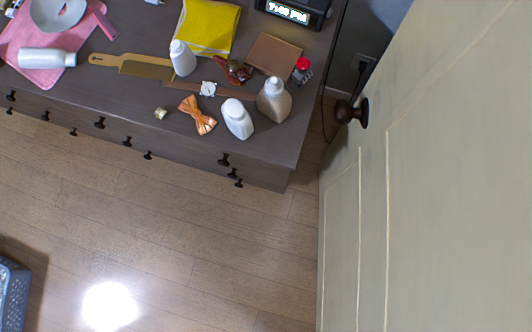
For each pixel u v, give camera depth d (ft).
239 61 3.163
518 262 0.876
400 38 1.931
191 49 3.164
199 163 4.719
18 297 5.115
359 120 2.795
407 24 1.811
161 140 3.853
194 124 3.081
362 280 2.665
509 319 0.880
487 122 1.076
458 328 1.174
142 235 5.602
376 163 2.423
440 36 1.416
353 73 4.982
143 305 5.439
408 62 1.814
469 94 1.192
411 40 1.761
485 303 1.021
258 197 5.683
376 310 2.240
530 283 0.810
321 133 5.826
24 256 5.543
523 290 0.836
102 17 3.230
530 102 0.849
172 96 3.119
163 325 5.394
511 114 0.941
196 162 4.712
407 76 1.833
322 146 5.795
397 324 1.825
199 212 5.653
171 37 3.203
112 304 5.439
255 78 3.138
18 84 3.157
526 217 0.859
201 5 3.137
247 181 5.045
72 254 5.555
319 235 5.415
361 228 2.786
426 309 1.476
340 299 3.500
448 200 1.347
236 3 3.249
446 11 1.344
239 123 2.673
